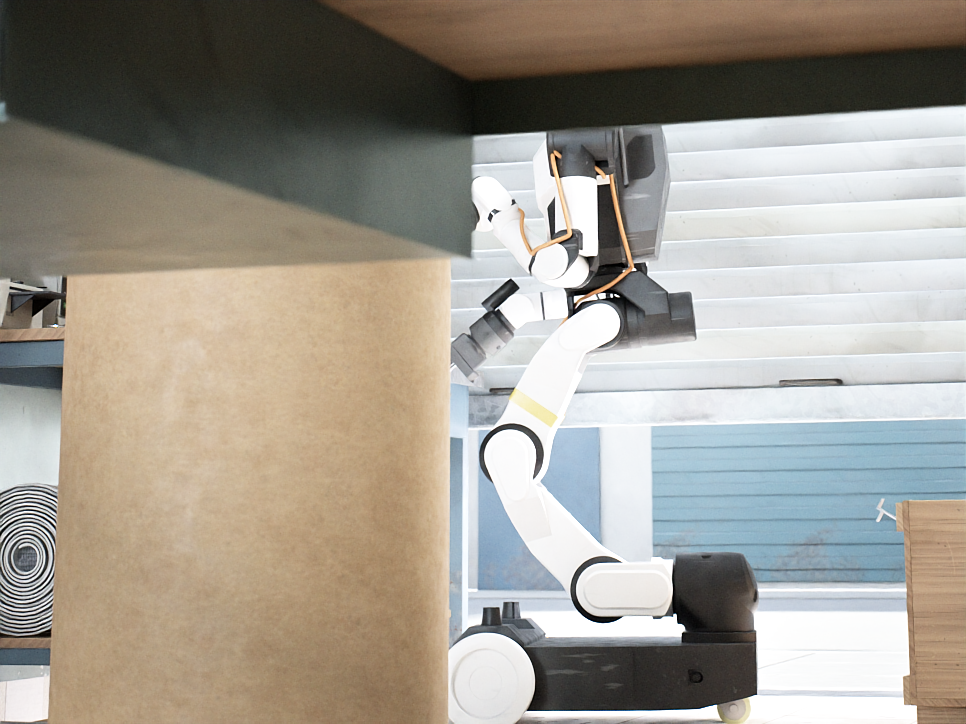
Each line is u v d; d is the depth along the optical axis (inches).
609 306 195.76
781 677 244.36
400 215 62.00
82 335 123.28
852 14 59.98
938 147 220.66
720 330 223.66
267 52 54.63
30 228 59.23
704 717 194.54
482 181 195.00
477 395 229.59
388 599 119.42
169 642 115.66
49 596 169.66
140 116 48.29
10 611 170.15
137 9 48.54
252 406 118.17
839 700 211.75
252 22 53.96
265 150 54.09
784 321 221.60
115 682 116.38
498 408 228.10
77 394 122.80
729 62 66.07
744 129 226.94
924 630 171.32
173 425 118.25
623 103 66.77
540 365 195.40
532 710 182.89
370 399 120.86
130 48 48.11
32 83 44.21
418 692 120.36
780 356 221.17
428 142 64.46
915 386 216.12
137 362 119.84
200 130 50.92
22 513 171.70
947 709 171.82
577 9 59.10
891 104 64.35
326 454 118.74
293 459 118.00
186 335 119.19
